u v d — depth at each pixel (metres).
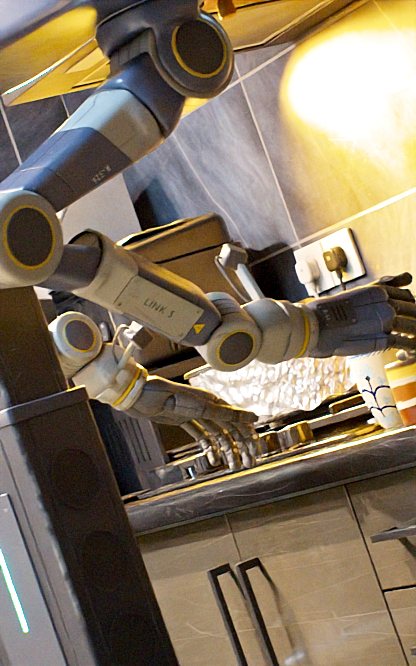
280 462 2.510
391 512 2.350
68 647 1.921
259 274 3.529
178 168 3.657
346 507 2.427
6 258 1.810
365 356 2.367
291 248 3.424
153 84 1.956
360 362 2.374
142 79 1.950
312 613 2.558
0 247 1.805
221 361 2.030
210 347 2.016
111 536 1.960
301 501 2.508
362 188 3.211
